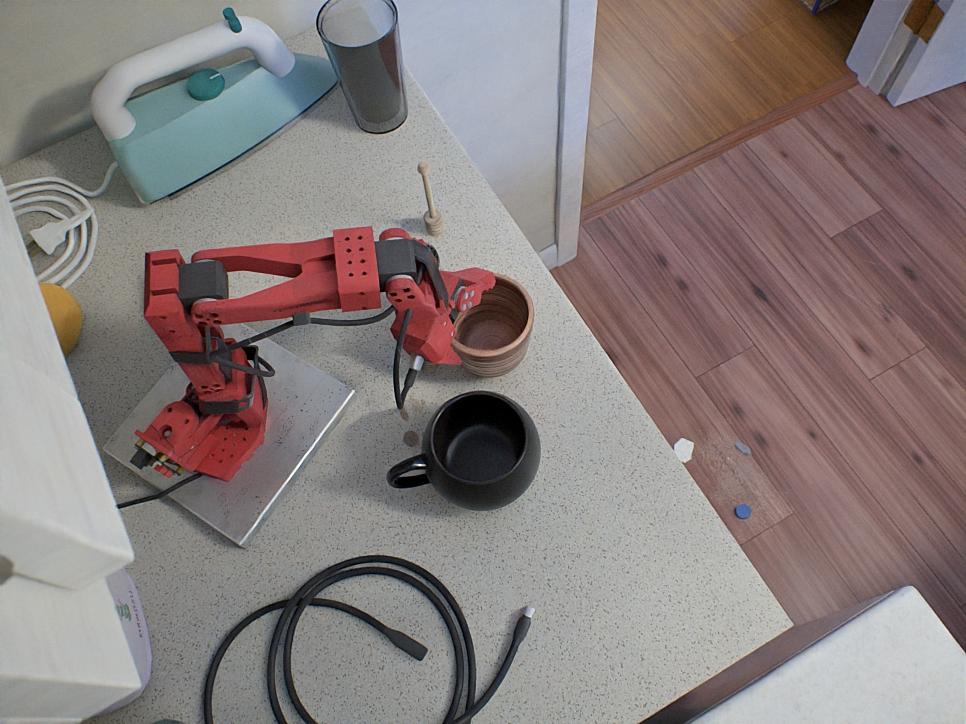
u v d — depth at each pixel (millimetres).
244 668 699
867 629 673
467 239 866
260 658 701
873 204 1913
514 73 1291
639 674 676
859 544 1592
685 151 2012
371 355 816
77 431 229
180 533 752
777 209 1925
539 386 790
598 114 2078
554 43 1280
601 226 1937
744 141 2011
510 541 729
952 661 659
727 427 1709
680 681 672
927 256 1847
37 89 907
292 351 824
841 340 1775
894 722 643
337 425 787
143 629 704
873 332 1777
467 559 725
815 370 1749
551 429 771
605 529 728
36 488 185
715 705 676
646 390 1756
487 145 1410
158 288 539
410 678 687
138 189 878
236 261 571
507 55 1249
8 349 212
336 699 684
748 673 771
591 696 672
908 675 657
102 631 227
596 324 1830
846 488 1639
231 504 742
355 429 784
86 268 883
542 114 1416
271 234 885
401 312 588
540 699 673
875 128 2004
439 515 744
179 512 761
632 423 768
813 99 2048
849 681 658
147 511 763
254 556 739
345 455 774
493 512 741
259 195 908
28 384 212
